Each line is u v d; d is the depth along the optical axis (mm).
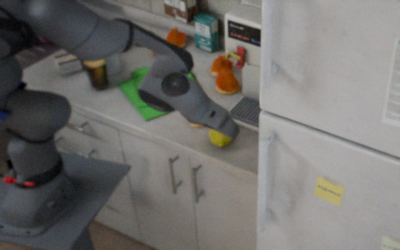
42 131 1169
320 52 944
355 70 934
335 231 1228
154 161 1624
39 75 1673
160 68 1216
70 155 1510
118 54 1839
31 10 959
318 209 1207
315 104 1022
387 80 917
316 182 1154
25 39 941
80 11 1003
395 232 1140
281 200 1247
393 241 1160
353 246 1232
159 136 1484
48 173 1274
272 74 979
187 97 1161
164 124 1533
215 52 1930
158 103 1190
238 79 1790
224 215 1633
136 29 1137
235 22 1358
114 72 1738
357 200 1132
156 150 1584
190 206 1688
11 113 1134
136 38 1136
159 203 1760
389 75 909
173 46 1232
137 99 1607
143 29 1155
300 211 1240
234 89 1707
